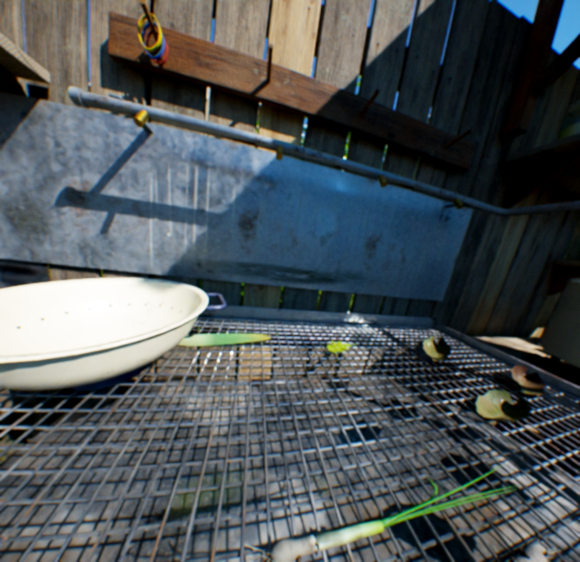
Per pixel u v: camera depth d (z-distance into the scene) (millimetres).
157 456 275
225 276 485
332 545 115
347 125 434
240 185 437
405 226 558
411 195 535
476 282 697
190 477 253
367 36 431
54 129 340
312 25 390
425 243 589
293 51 397
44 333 230
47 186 360
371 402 470
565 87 563
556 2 430
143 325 316
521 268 733
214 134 320
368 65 433
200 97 385
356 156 483
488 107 525
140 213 409
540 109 563
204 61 349
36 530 172
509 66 505
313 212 490
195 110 389
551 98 562
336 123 430
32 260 386
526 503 151
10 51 256
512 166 596
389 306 635
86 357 146
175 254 446
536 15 465
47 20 303
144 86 362
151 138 378
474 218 615
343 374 672
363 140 476
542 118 576
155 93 367
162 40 327
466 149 514
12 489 201
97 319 290
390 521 129
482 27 462
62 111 336
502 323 798
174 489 135
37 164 348
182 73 347
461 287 684
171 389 432
